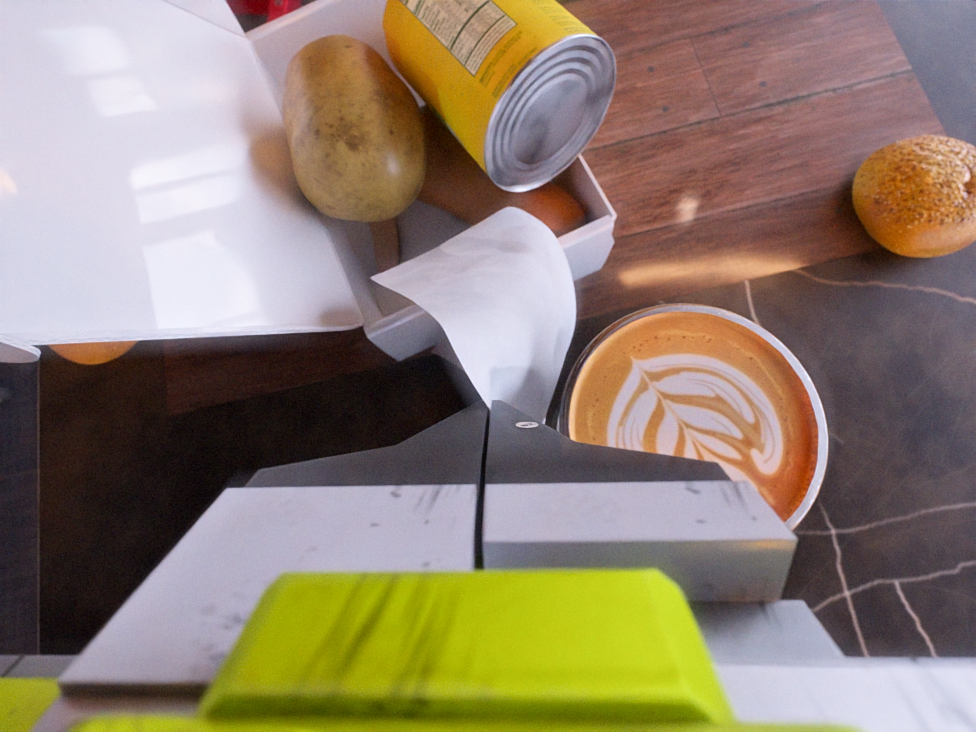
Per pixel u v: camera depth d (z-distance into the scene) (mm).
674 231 294
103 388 308
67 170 164
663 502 59
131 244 168
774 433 130
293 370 298
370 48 225
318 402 293
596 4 335
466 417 106
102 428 302
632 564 54
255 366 301
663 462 71
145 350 311
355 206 224
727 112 308
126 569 282
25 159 156
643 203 300
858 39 310
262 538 56
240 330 164
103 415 304
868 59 306
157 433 298
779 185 294
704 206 295
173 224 183
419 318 235
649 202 299
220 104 233
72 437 303
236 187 215
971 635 236
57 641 277
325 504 61
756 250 286
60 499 295
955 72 300
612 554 54
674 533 53
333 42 218
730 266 286
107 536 287
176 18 240
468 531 55
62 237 153
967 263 274
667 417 133
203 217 195
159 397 303
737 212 293
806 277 281
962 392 260
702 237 291
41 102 169
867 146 294
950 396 260
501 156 211
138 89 202
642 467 70
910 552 246
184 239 184
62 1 196
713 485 61
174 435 297
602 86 212
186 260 180
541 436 88
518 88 185
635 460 72
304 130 212
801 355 272
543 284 179
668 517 56
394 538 55
